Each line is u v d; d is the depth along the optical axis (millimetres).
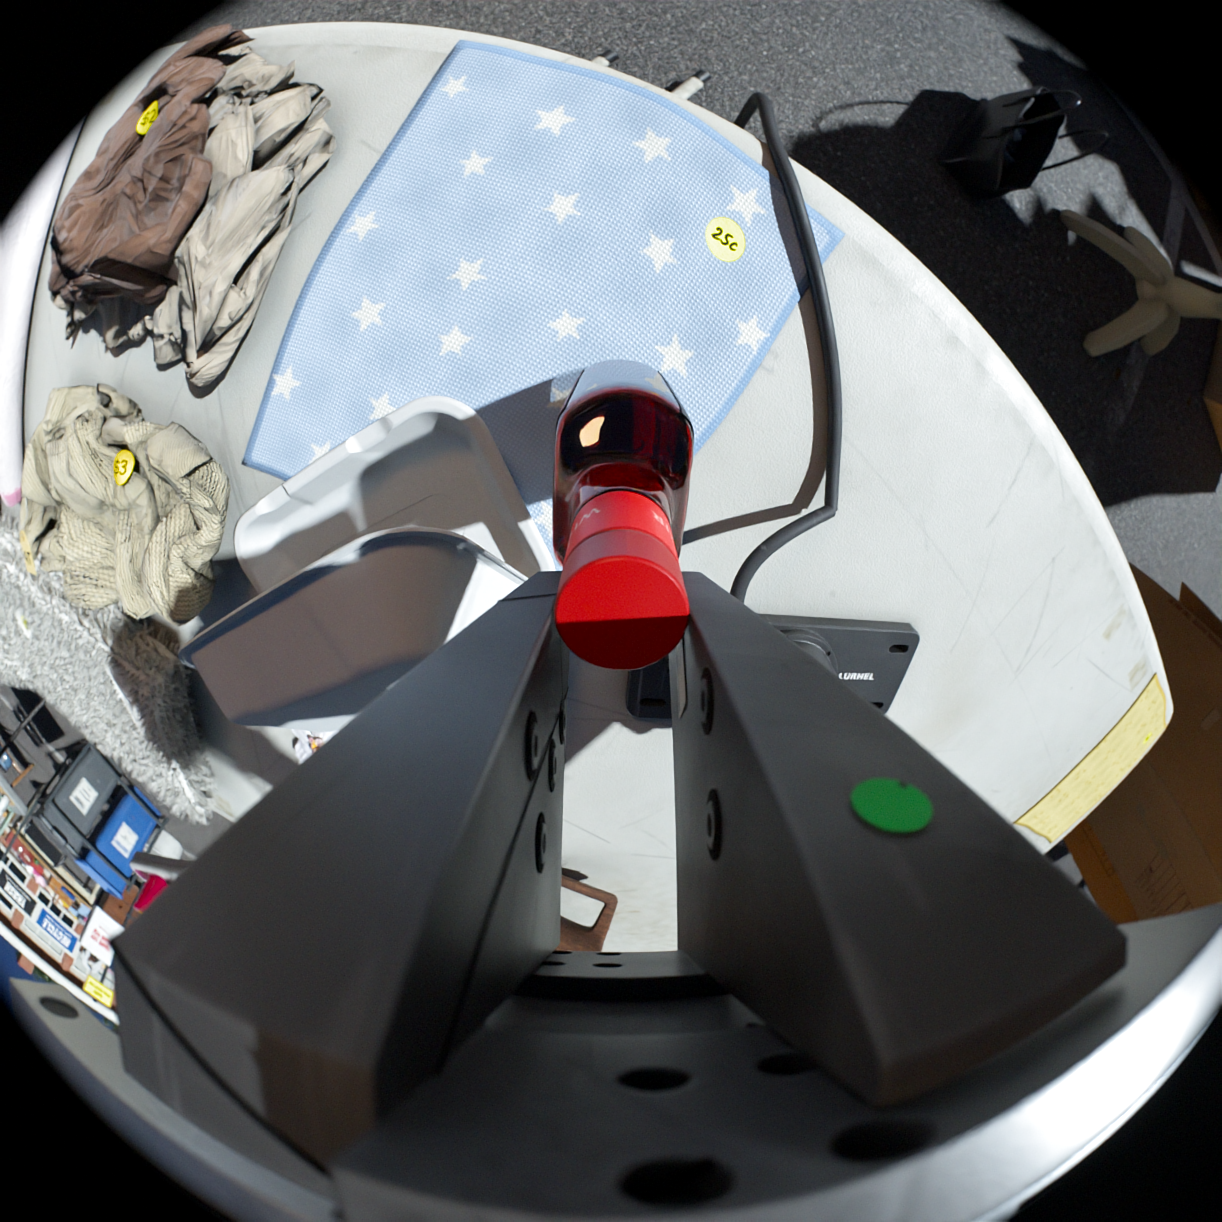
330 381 208
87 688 276
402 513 246
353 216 162
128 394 193
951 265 690
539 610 75
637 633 74
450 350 205
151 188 96
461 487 238
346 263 176
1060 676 313
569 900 468
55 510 209
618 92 134
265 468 230
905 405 214
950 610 279
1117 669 313
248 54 77
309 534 251
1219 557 967
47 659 266
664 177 161
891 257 173
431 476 234
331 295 184
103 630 251
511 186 163
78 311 132
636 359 209
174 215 108
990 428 215
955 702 322
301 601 155
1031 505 236
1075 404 804
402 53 109
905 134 534
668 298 193
